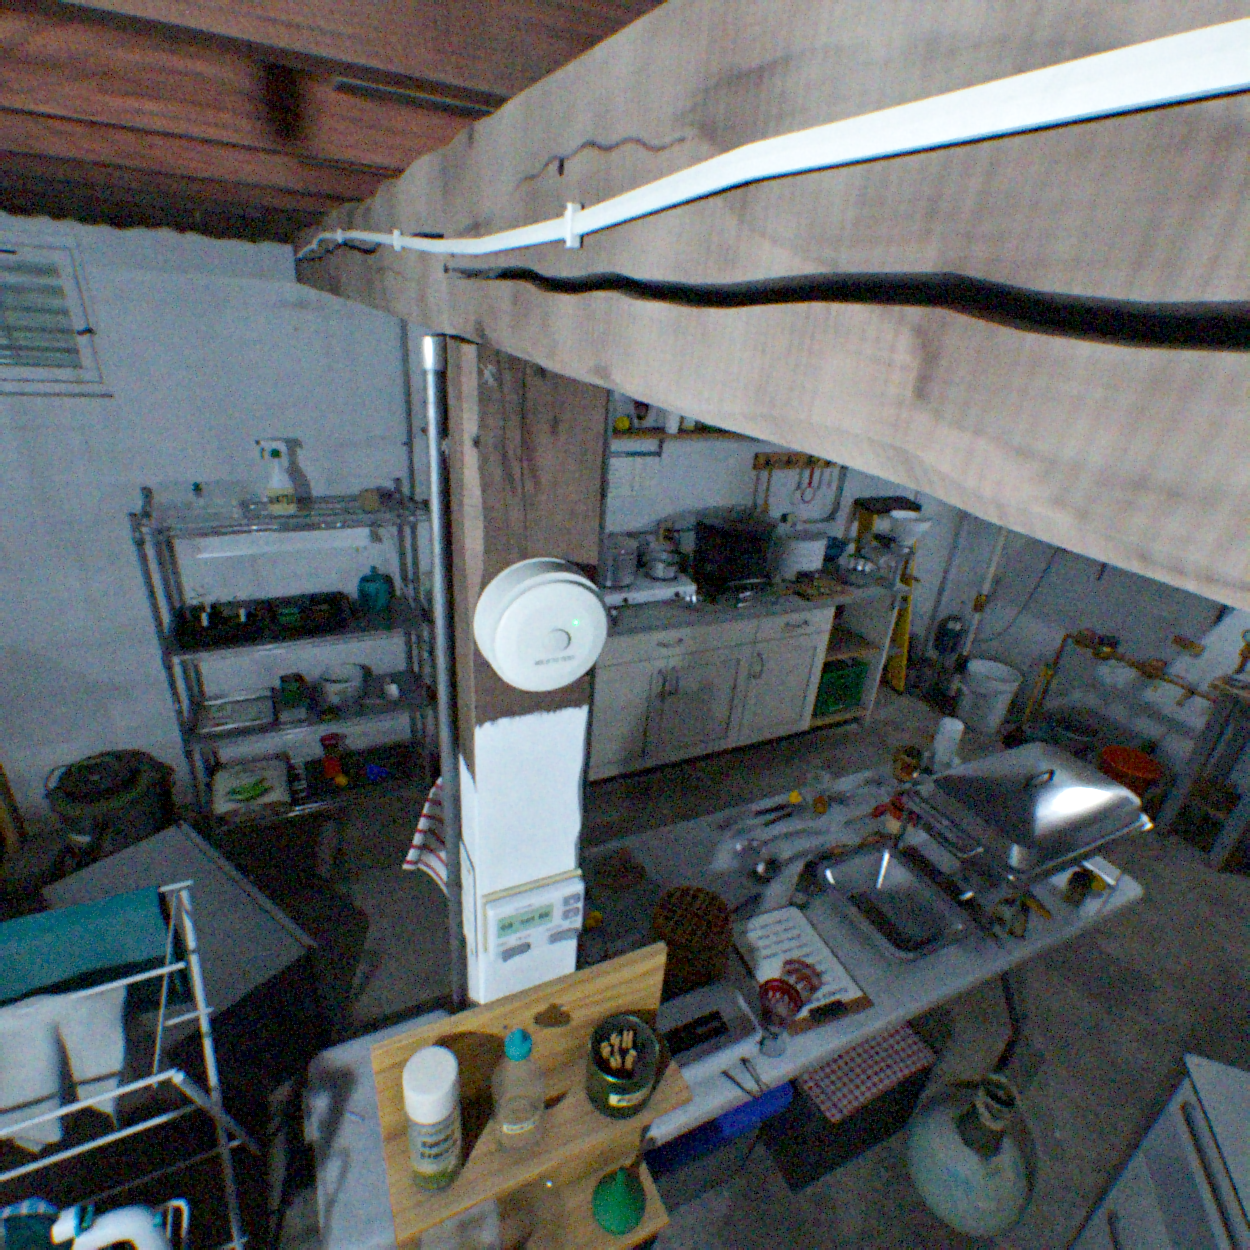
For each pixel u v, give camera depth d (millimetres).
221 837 2929
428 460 673
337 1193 1513
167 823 2976
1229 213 124
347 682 3107
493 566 680
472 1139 953
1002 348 165
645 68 287
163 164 958
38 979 1388
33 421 2313
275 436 2645
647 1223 1172
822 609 3516
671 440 3406
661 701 3295
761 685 3565
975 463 175
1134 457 143
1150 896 3067
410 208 704
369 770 3163
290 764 3177
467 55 406
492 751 773
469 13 398
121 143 932
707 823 2117
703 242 266
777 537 3573
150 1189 1813
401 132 733
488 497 648
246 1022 1859
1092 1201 1970
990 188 163
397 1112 932
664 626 3079
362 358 2663
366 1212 1490
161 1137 1920
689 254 276
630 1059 995
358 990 2356
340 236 1168
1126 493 145
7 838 2742
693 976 1546
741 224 245
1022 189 156
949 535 4621
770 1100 1745
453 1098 838
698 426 3439
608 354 350
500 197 463
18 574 2471
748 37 229
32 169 1185
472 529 663
